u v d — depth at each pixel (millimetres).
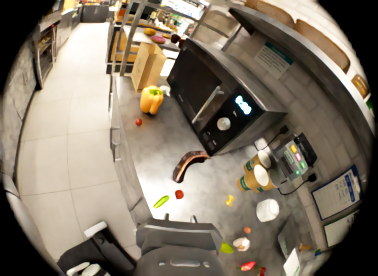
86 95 1462
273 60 582
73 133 1124
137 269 70
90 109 1384
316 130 464
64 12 1088
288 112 548
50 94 1168
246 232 381
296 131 557
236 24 695
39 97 1047
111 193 1014
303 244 440
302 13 324
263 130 576
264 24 378
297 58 467
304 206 507
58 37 1304
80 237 648
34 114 921
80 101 1369
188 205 383
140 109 529
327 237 314
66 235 586
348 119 306
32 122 870
